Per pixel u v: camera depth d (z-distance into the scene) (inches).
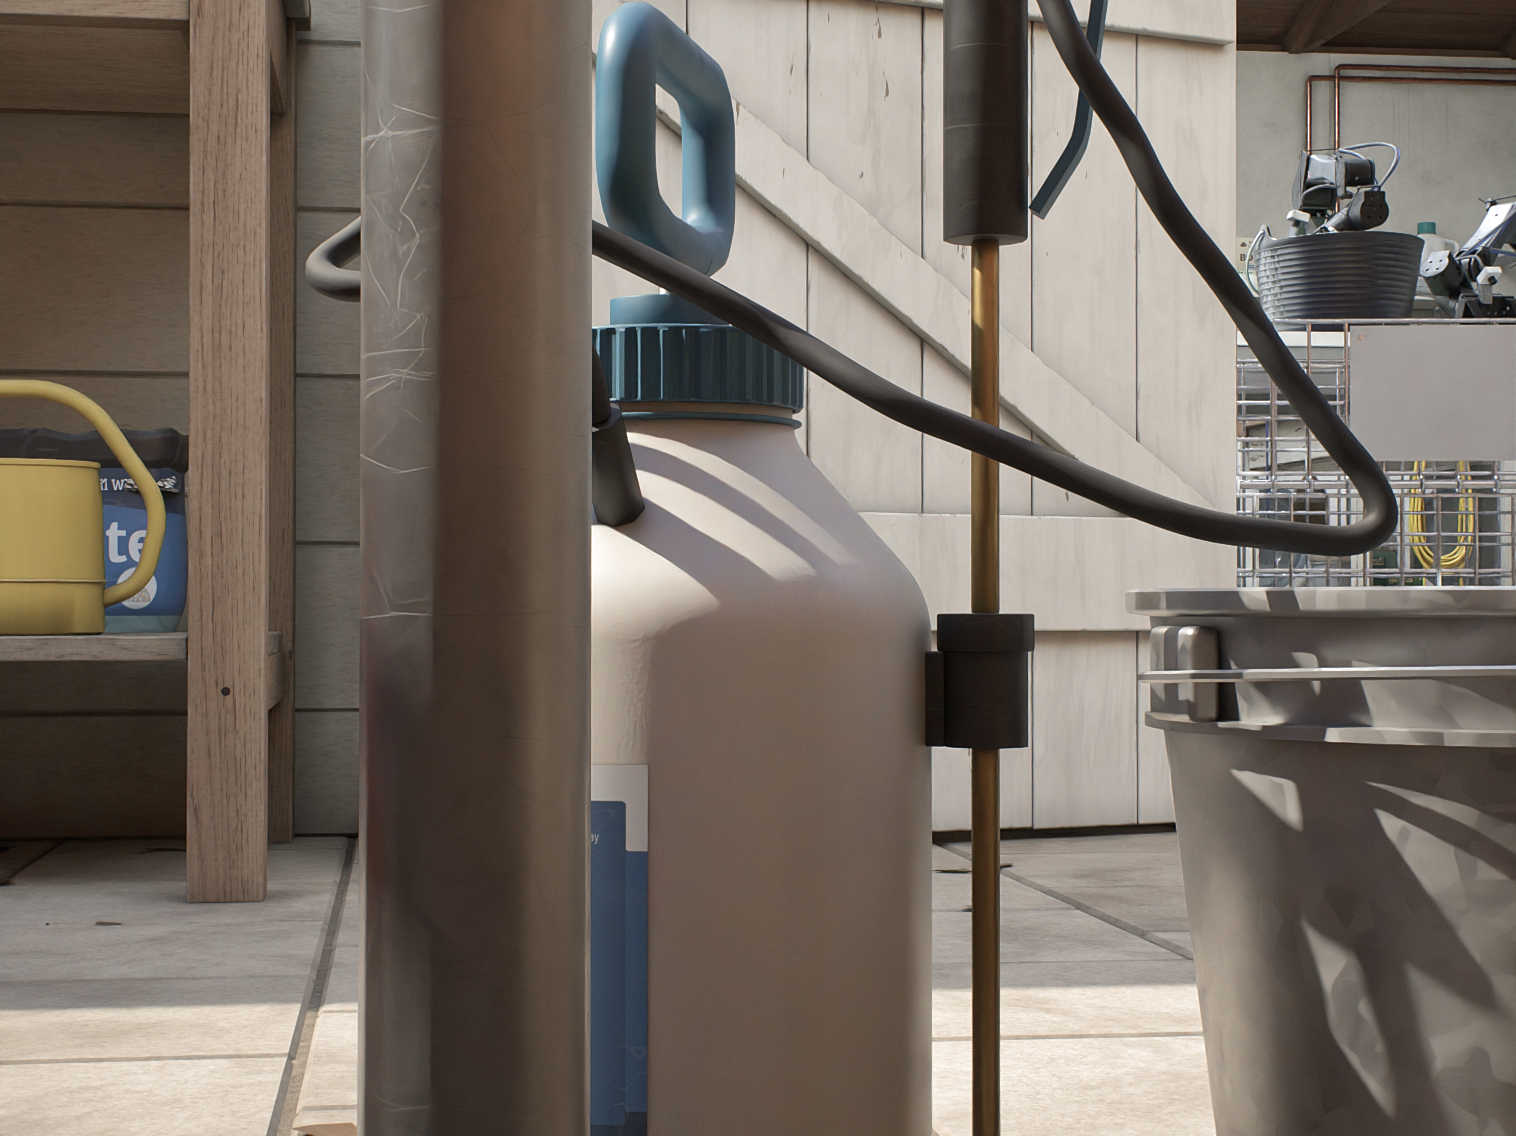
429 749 20.12
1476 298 203.40
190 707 83.12
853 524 31.64
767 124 100.25
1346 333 138.41
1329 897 30.35
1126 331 108.15
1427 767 29.36
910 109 103.33
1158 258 108.99
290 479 104.55
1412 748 29.43
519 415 20.24
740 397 31.39
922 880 31.58
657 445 31.04
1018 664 31.51
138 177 107.10
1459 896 29.33
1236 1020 32.14
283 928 76.39
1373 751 29.72
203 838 83.09
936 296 102.88
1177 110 109.58
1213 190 110.41
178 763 106.88
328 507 107.92
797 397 32.25
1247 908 31.55
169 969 67.79
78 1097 50.19
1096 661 107.16
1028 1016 59.97
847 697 30.19
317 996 64.08
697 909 29.35
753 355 31.53
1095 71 30.39
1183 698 31.44
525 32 20.31
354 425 108.14
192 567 83.20
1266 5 376.32
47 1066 53.58
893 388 29.76
